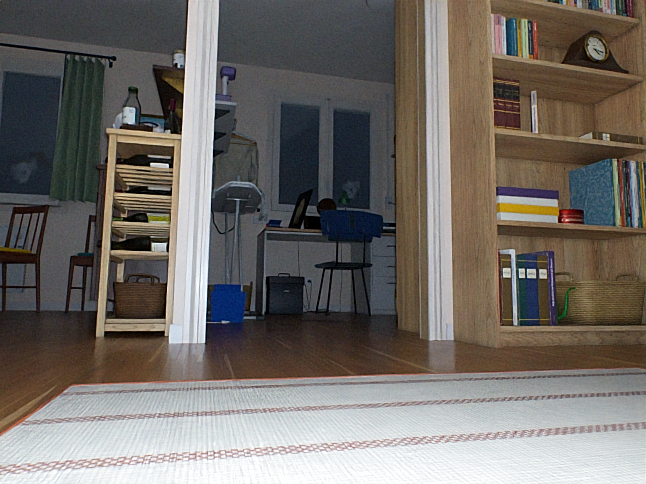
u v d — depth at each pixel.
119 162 2.047
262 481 0.468
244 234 4.562
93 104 4.159
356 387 0.936
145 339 1.820
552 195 1.831
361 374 1.112
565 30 2.107
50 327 2.310
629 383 1.024
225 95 3.143
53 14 3.923
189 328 1.724
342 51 4.456
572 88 2.101
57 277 4.119
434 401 0.824
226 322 2.805
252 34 4.184
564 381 1.034
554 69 1.926
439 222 2.015
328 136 4.846
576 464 0.527
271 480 0.470
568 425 0.684
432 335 1.952
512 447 0.583
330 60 4.633
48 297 4.084
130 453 0.542
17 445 0.565
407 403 0.807
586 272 2.165
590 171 2.034
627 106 2.089
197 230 1.756
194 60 1.844
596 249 2.192
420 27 2.163
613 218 1.912
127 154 2.291
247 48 4.427
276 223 4.070
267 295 4.023
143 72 4.492
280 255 4.626
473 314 1.838
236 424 0.664
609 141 1.934
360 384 0.967
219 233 4.504
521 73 1.965
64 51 4.202
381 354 1.478
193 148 1.800
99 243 1.987
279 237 4.330
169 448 0.560
